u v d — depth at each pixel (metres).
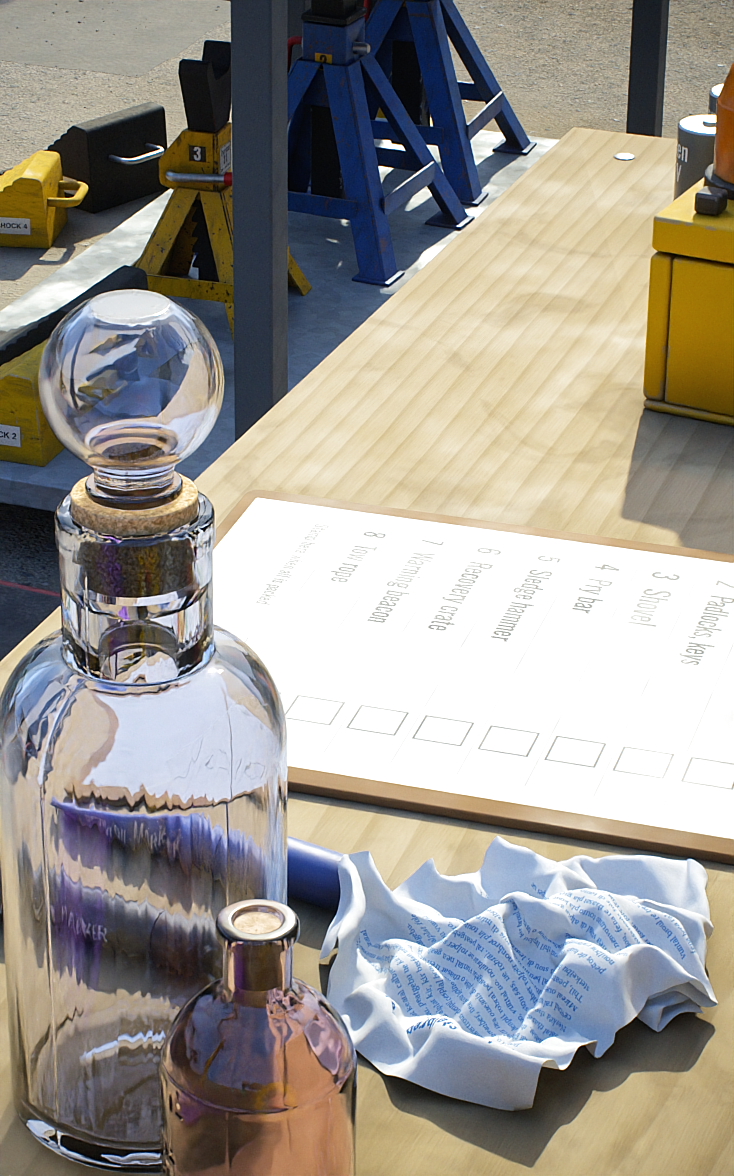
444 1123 0.855
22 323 3.346
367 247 3.464
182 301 3.409
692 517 1.228
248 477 1.265
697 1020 0.902
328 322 3.349
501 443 1.297
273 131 2.649
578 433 1.307
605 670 1.097
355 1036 0.889
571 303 1.452
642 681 1.089
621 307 1.447
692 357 1.308
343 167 3.473
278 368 2.762
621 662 1.103
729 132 1.303
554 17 4.885
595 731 1.055
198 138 3.279
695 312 1.299
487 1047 0.859
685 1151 0.844
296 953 0.935
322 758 1.038
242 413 2.780
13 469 2.982
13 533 3.093
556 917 0.907
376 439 1.301
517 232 1.545
